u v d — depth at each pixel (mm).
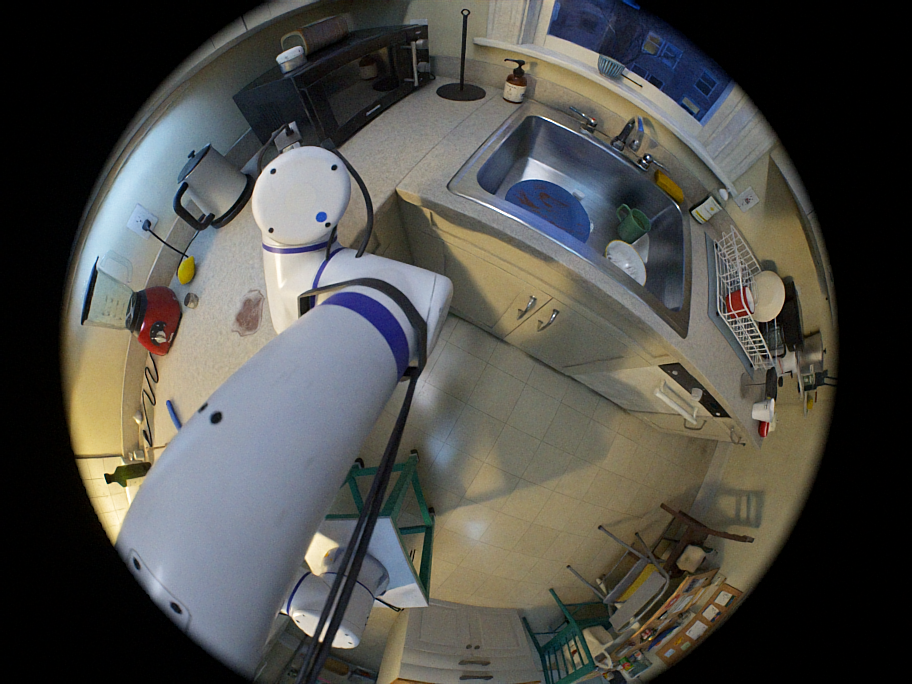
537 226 435
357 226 435
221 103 223
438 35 353
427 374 1307
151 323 304
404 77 427
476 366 1316
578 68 310
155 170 170
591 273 428
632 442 1257
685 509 1153
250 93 230
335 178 179
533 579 1118
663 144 395
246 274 422
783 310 264
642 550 1116
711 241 459
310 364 127
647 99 308
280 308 273
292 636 869
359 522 129
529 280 598
